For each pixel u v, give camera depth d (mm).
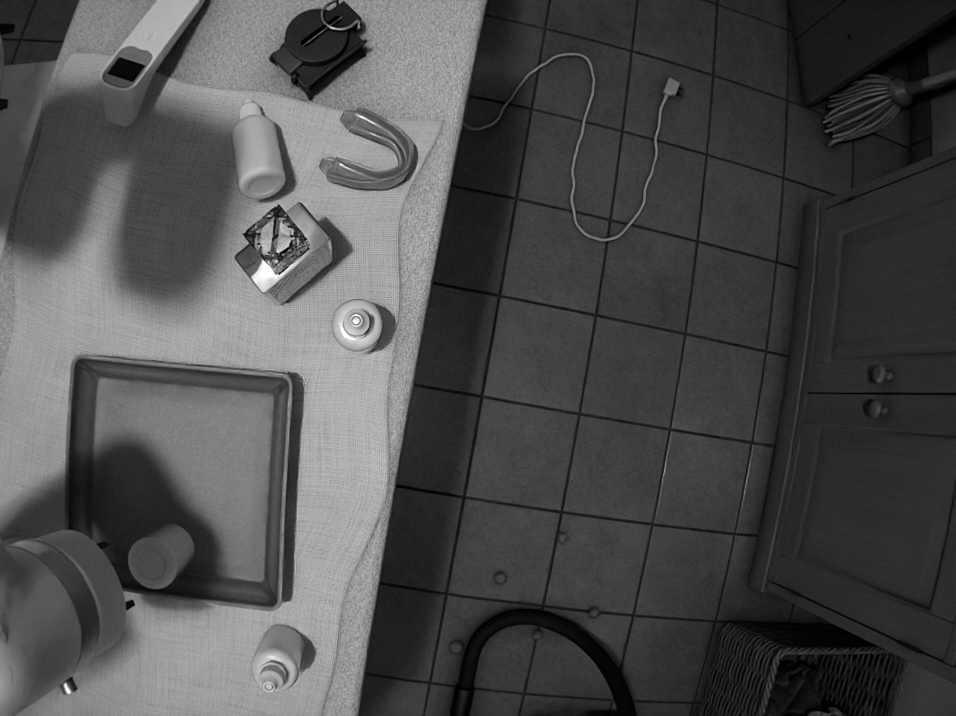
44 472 545
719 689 1426
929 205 1119
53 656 284
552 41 1526
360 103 589
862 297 1304
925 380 1071
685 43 1564
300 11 586
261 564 551
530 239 1501
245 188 535
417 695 1434
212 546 547
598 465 1497
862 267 1316
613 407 1505
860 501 1194
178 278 566
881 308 1234
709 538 1518
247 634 559
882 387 1193
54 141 555
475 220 1489
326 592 568
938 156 1090
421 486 1455
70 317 553
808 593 1287
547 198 1508
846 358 1340
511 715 1454
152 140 566
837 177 1595
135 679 545
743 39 1583
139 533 540
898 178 1214
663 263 1531
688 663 1503
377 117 566
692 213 1544
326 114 582
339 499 573
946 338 1035
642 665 1491
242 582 547
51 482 545
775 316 1557
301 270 516
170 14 543
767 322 1554
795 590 1335
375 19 593
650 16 1557
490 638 1457
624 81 1541
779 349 1555
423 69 596
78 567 337
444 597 1451
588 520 1490
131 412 543
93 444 538
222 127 574
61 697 535
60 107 555
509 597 1465
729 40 1578
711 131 1560
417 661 1438
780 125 1582
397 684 1430
